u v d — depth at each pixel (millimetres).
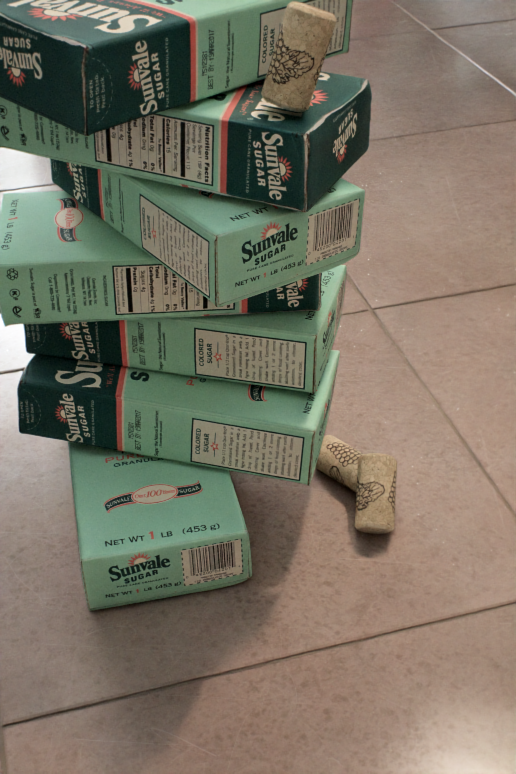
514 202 966
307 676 540
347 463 643
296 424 579
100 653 556
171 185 523
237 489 657
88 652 557
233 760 502
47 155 533
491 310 818
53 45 441
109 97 450
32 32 448
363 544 616
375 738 510
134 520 572
